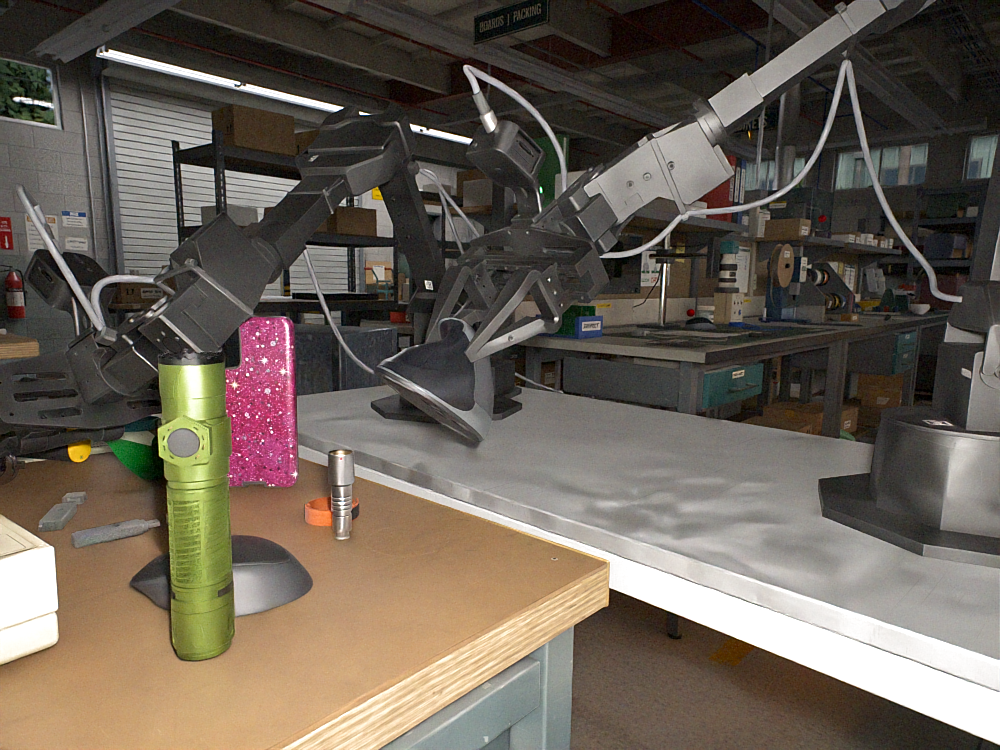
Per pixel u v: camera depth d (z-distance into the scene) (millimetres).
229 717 303
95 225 7119
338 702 314
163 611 397
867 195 9981
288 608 401
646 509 567
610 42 7246
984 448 496
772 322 3439
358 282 9526
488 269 581
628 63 7556
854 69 6046
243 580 395
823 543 502
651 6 6848
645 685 1874
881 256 5498
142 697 318
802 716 1763
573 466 694
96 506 572
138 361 514
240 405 611
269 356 605
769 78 541
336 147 701
